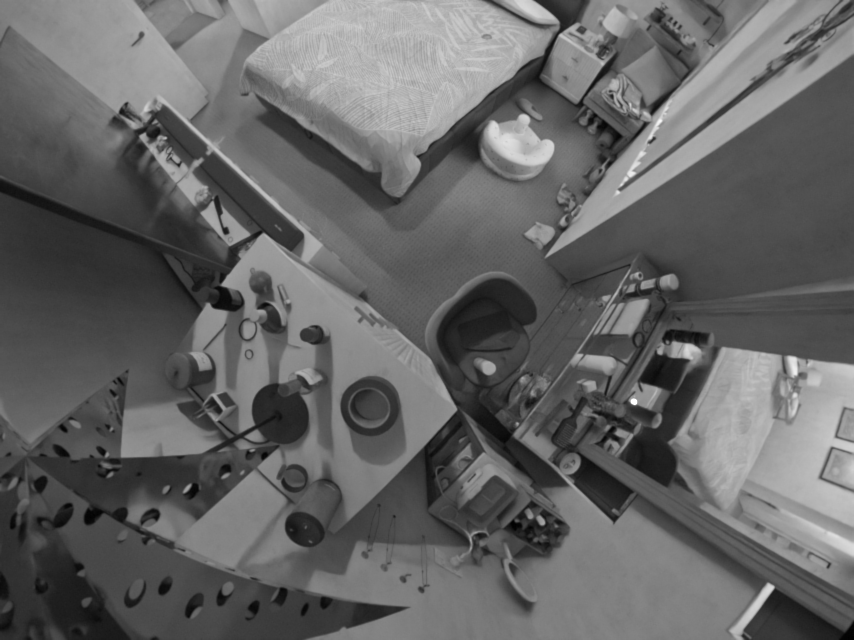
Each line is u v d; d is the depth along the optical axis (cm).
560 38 159.5
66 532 7.9
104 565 8.6
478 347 123.2
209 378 57.0
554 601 62.8
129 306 61.8
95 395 21.5
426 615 47.3
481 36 149.7
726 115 55.3
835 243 34.3
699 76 107.2
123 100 141.0
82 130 42.2
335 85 143.8
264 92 172.9
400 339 149.3
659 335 103.0
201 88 204.2
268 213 91.5
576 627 49.1
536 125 207.2
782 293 59.4
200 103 206.6
